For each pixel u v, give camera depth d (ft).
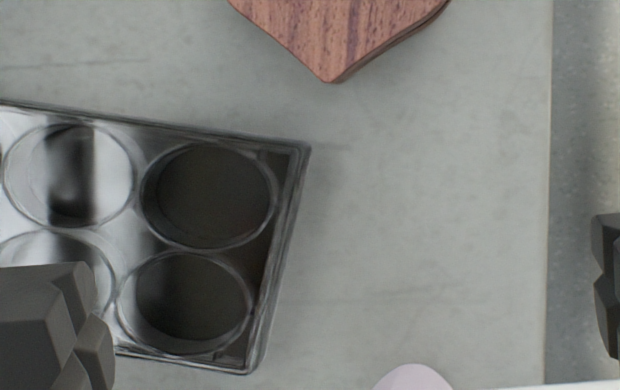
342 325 1.150
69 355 0.361
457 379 1.146
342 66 0.981
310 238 1.140
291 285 1.149
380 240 1.134
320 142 1.126
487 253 1.125
